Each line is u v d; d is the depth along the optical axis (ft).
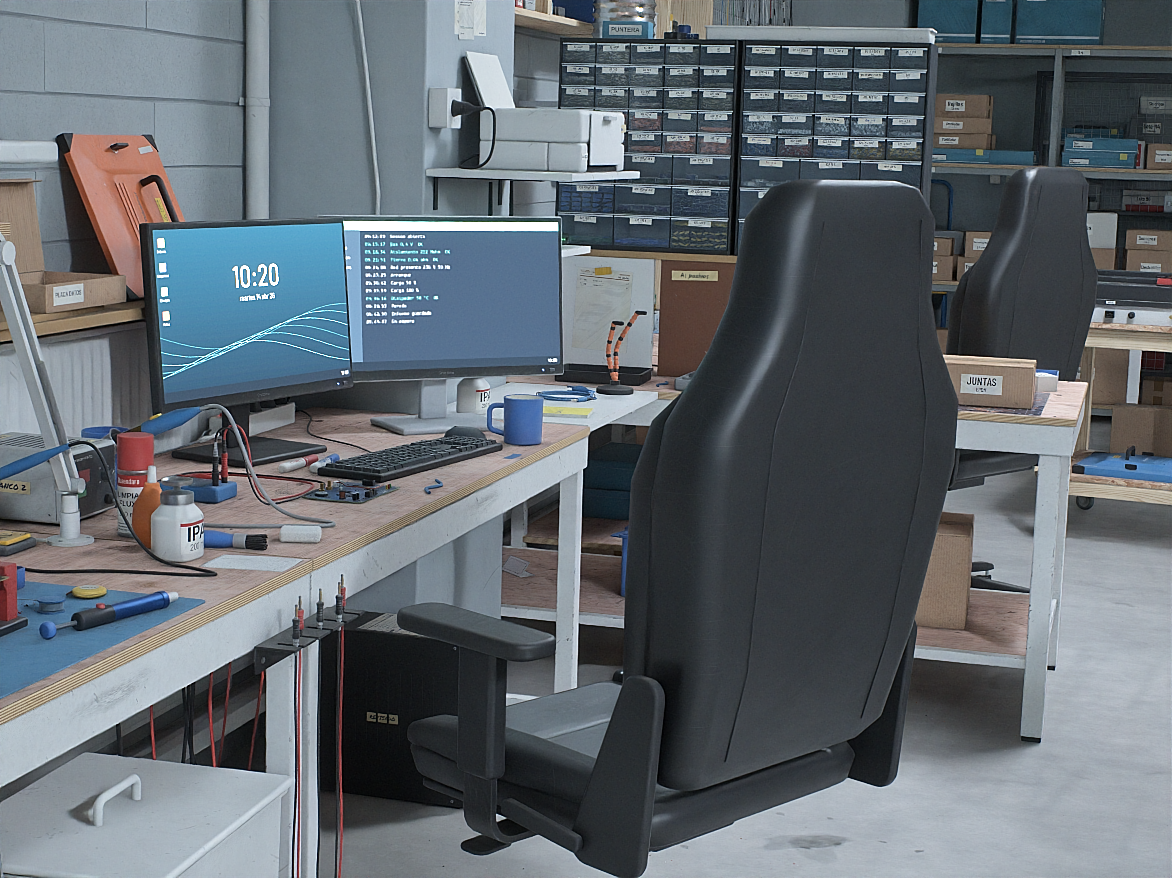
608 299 16.424
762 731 8.476
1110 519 24.279
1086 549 22.400
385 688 13.155
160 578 8.568
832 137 16.081
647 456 7.995
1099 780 14.169
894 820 13.199
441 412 13.313
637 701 8.063
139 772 8.447
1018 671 17.068
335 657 13.228
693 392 7.896
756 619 8.145
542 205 20.376
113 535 9.434
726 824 8.976
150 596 7.939
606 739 8.212
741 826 12.996
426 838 12.603
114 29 11.848
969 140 32.980
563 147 13.746
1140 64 38.278
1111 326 22.057
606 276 16.401
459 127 13.793
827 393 8.144
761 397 7.827
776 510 8.046
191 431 12.346
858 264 8.124
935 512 8.942
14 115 10.868
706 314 16.243
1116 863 12.522
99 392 11.193
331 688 13.270
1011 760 14.572
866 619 8.757
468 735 8.635
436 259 12.994
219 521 9.844
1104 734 15.293
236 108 13.476
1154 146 32.315
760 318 7.871
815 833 12.905
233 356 11.511
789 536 8.161
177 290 11.085
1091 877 12.268
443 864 12.163
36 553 8.991
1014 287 17.619
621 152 14.749
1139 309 22.044
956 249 33.799
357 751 13.281
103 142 11.660
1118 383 32.727
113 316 10.686
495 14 14.782
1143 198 38.145
